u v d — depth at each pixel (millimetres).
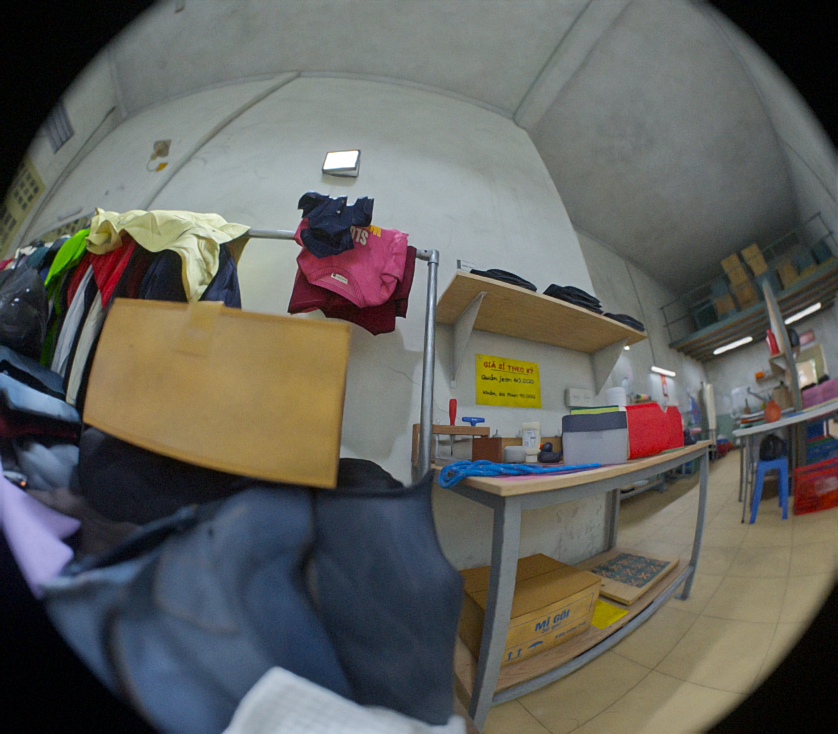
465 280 798
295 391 222
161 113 923
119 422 138
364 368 951
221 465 178
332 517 194
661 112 1457
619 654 342
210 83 1162
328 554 157
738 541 576
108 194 625
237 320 217
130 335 162
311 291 637
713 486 1802
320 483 206
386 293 667
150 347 172
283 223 1016
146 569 64
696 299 5424
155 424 159
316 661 90
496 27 1109
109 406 134
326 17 863
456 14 986
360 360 955
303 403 221
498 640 287
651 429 546
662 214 3249
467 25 1131
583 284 1516
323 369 236
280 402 214
